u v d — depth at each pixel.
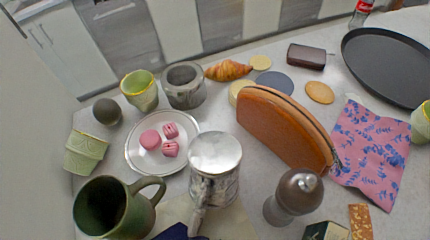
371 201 0.334
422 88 0.469
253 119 0.367
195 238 0.286
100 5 1.225
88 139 0.360
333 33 0.624
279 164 0.389
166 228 0.335
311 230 0.285
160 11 1.439
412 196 0.328
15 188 0.245
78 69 1.497
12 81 0.306
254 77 0.526
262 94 0.316
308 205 0.194
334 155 0.277
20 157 0.277
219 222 0.337
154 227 0.337
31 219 0.252
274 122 0.319
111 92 1.824
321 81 0.505
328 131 0.422
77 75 1.531
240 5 1.663
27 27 1.094
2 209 0.210
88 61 1.487
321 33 0.626
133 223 0.264
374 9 2.443
